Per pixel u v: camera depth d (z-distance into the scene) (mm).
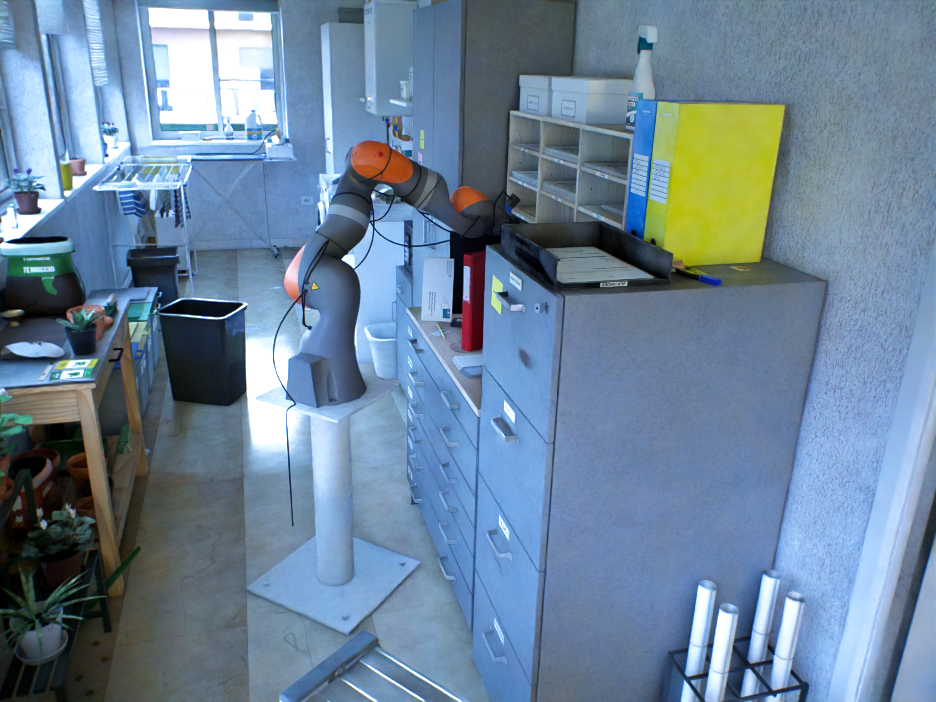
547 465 1635
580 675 1866
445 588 2746
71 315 2649
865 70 1540
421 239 3548
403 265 4218
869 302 1572
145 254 5671
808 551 1804
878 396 1567
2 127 3932
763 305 1644
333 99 6455
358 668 1347
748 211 1763
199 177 6906
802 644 1848
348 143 6387
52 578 2201
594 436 1641
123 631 2504
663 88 2267
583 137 2255
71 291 2971
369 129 6394
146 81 6972
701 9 2058
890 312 1523
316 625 2551
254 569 2822
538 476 1679
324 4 6986
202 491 3317
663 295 1569
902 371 1505
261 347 4975
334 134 6334
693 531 1807
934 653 1702
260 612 2604
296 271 2369
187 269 6587
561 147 2534
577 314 1531
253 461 3573
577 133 2581
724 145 1689
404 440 3807
